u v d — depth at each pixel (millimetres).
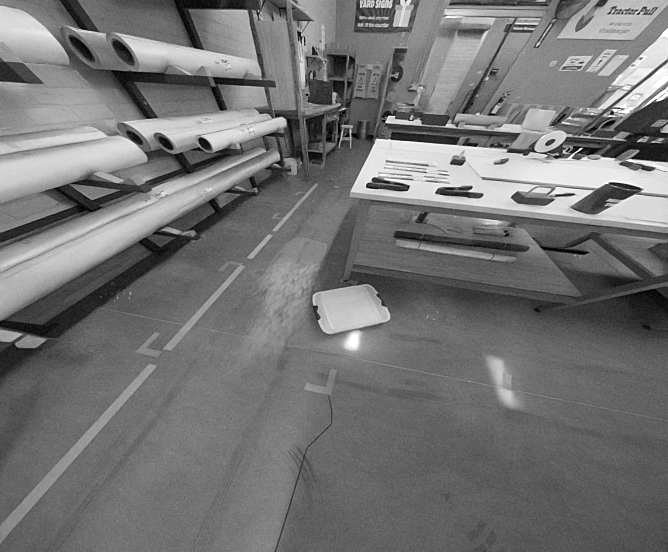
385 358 967
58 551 542
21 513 586
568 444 755
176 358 927
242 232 1720
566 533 600
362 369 925
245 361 930
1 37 479
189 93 1418
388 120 2024
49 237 858
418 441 744
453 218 2073
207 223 1804
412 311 1180
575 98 3828
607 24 3039
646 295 1359
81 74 923
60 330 1004
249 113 1800
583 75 3548
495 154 1070
